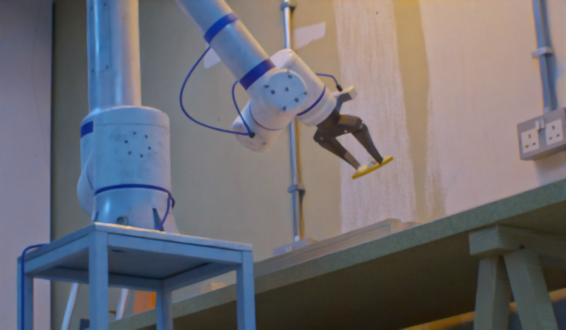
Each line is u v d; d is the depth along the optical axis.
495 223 2.468
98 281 2.554
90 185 2.939
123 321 3.364
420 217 3.498
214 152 4.250
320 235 3.796
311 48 3.950
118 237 2.608
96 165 2.822
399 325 3.411
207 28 3.030
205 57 4.367
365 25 3.779
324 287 2.932
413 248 2.625
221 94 4.267
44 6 5.180
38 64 5.099
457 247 2.634
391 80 3.662
